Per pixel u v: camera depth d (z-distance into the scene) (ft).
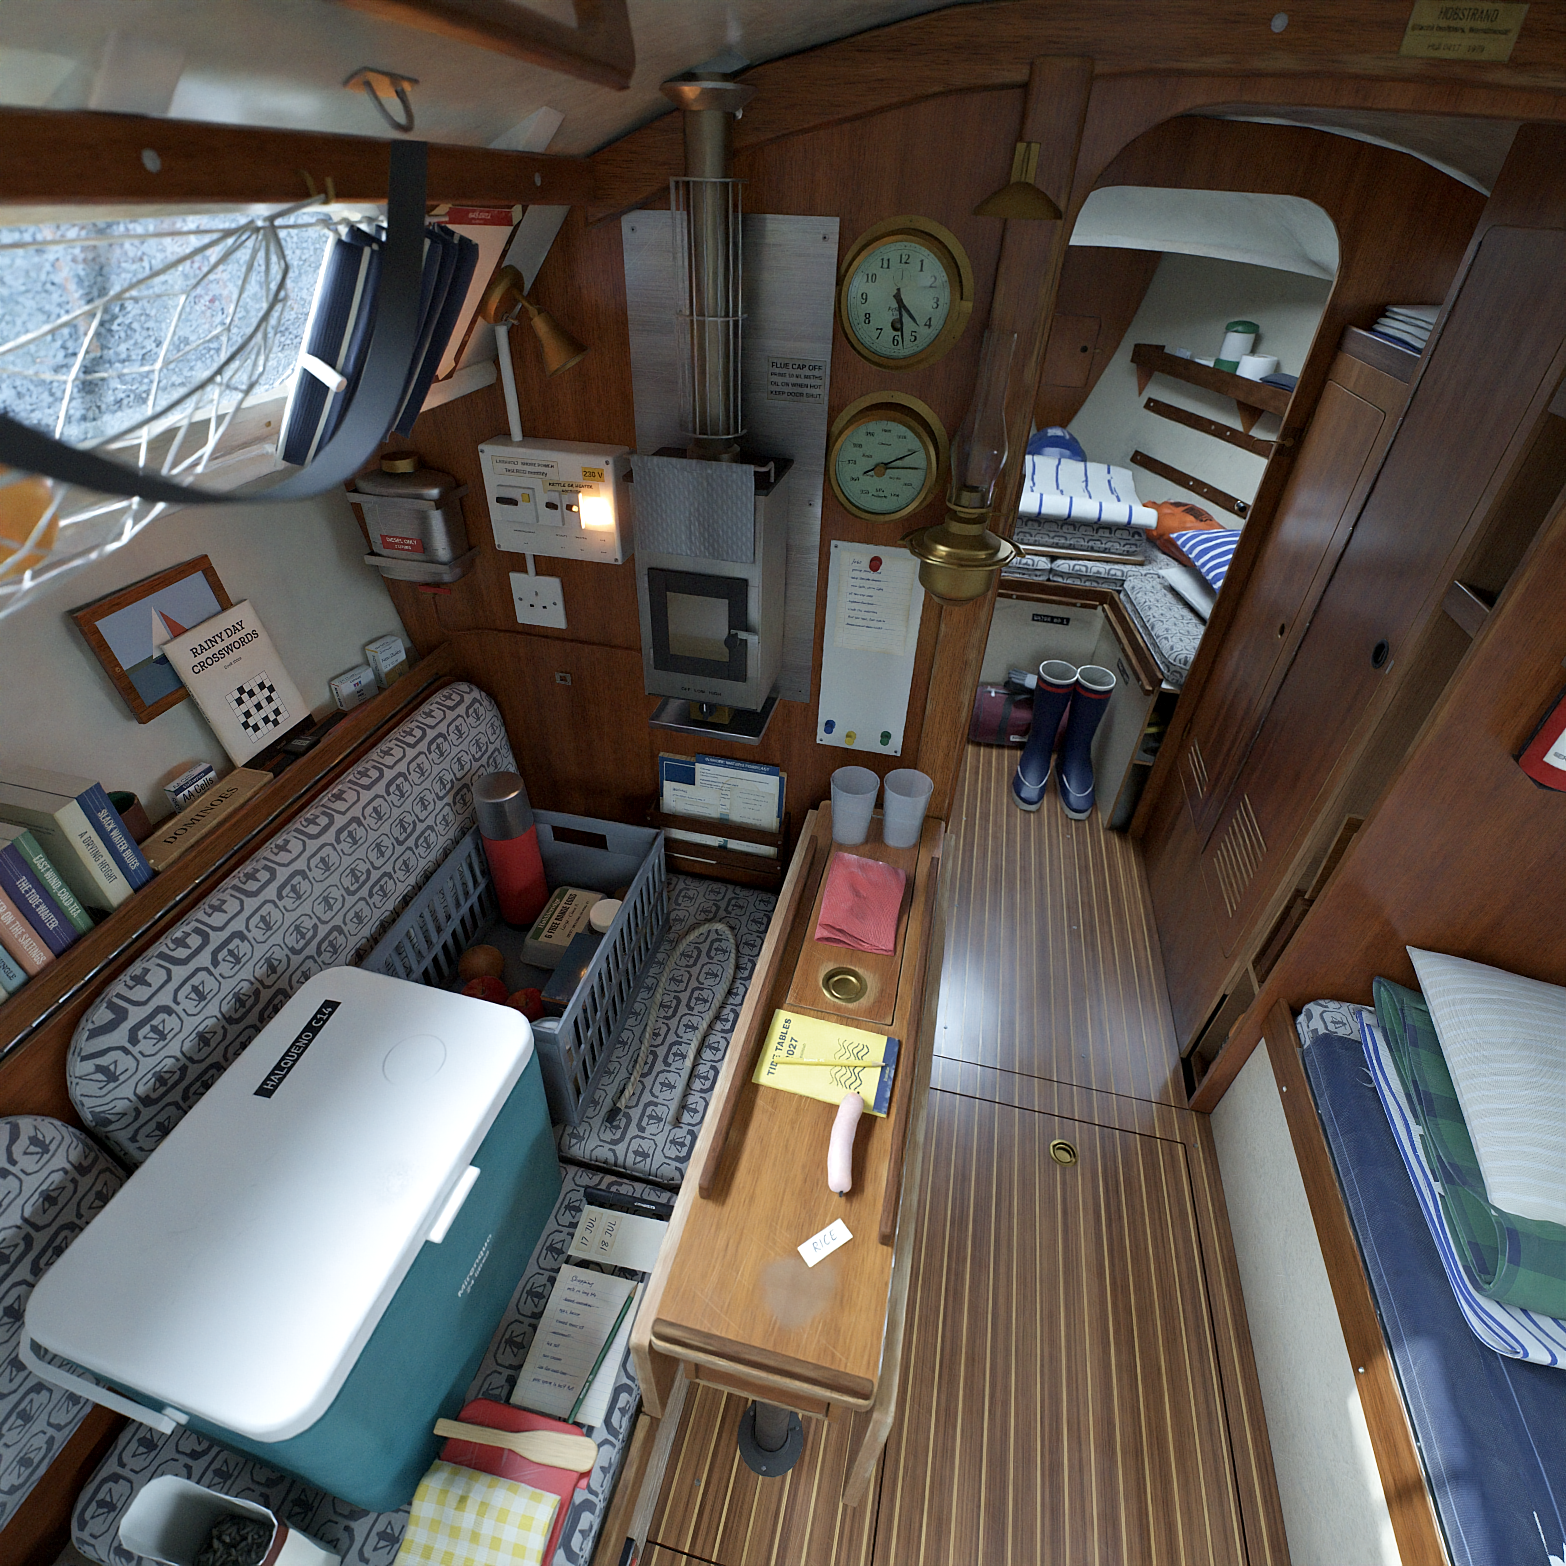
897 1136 2.656
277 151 1.653
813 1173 2.642
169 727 3.482
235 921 2.992
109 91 1.314
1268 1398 3.994
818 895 3.672
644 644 3.605
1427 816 3.718
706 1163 2.567
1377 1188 3.483
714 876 5.119
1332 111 4.051
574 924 4.279
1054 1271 4.536
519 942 4.477
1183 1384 4.098
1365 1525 3.116
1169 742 6.965
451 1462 2.456
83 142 1.314
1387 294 4.825
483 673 4.587
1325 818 4.327
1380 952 4.236
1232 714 5.825
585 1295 3.101
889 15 2.418
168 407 1.224
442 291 2.358
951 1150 5.104
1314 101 2.412
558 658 4.396
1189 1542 3.591
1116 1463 3.828
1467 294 3.665
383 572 4.007
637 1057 3.992
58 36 1.196
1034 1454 3.854
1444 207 4.522
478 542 4.082
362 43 1.587
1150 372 9.749
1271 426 8.183
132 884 2.915
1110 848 7.487
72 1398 2.481
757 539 3.184
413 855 3.882
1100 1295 4.438
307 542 3.968
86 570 3.099
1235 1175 4.814
